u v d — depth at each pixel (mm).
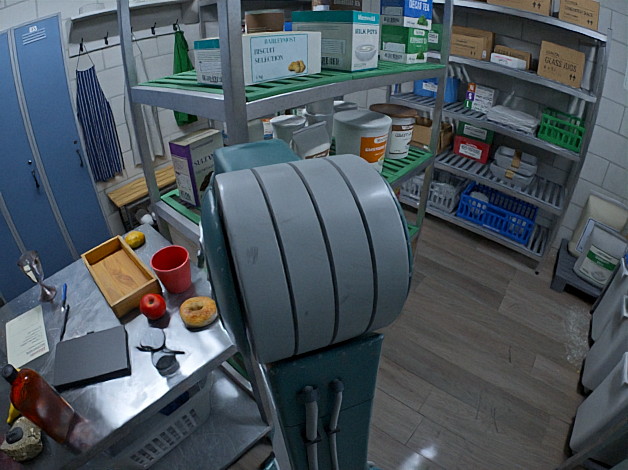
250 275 125
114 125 2098
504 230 2331
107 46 1796
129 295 775
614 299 1391
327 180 147
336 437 210
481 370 1568
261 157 235
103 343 685
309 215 136
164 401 621
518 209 2536
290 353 150
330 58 813
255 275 125
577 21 1260
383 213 143
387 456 1239
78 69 1711
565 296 1963
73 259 1839
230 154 246
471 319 1862
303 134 942
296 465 214
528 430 1245
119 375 639
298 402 175
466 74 2309
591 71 1610
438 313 1914
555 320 1798
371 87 849
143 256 984
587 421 1014
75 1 1434
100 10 1461
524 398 1395
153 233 1086
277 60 681
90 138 1993
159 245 1031
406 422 1371
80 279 886
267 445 1288
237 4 454
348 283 137
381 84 880
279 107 636
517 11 1441
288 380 163
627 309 1097
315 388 174
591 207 1868
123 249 991
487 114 2012
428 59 2453
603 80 1285
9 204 1364
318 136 968
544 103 1991
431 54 1973
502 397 1421
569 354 1571
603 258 1705
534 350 1633
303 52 724
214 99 578
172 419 891
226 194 136
